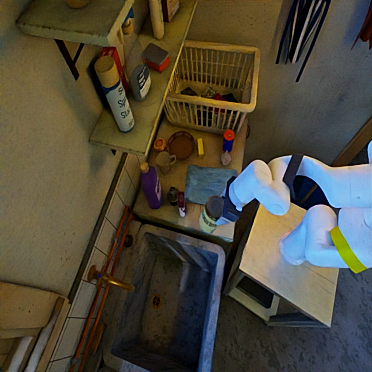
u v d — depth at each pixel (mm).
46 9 466
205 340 925
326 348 1564
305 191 1948
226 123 1293
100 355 910
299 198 2031
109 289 1012
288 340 1597
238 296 1603
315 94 1351
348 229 631
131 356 970
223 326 1662
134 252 1074
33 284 601
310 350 1565
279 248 991
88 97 702
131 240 1089
